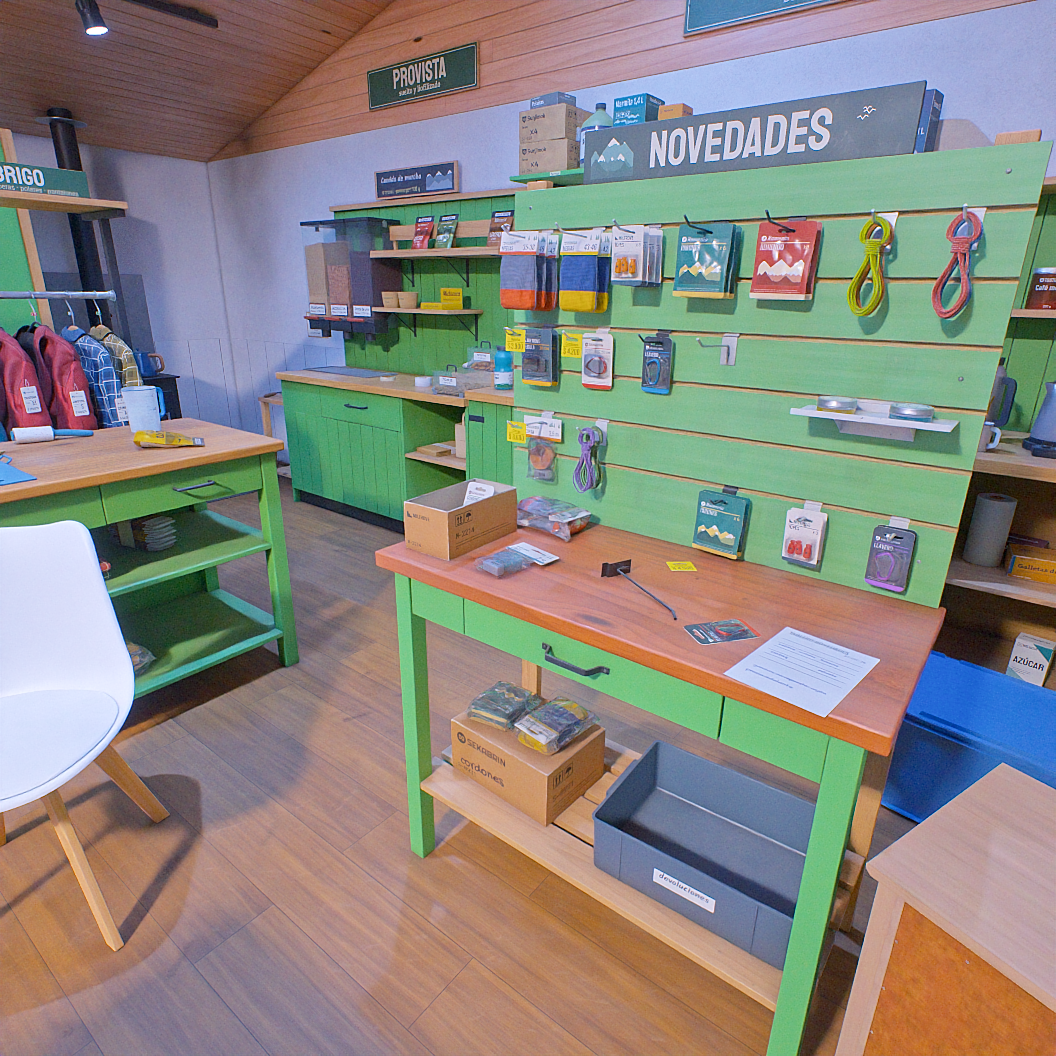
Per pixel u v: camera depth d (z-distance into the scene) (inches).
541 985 53.96
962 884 33.42
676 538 58.15
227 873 63.87
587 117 116.34
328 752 80.71
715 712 40.50
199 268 199.23
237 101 165.09
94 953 56.05
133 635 95.14
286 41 145.24
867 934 35.41
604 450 60.35
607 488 61.22
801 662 39.74
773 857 54.86
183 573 82.99
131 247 183.89
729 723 40.19
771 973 45.59
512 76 126.68
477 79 130.72
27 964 55.06
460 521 54.04
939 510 45.13
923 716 68.12
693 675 39.48
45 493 68.39
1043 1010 28.54
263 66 152.66
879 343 45.17
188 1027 50.55
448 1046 49.52
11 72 137.19
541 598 47.60
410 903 61.01
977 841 36.07
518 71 125.65
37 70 138.22
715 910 47.46
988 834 36.55
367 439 149.53
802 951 41.00
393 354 165.77
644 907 50.35
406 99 142.66
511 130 129.83
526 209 58.80
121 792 73.89
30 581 61.08
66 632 62.09
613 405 58.56
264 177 179.78
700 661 39.73
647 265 50.43
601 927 58.96
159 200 186.82
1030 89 83.32
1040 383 89.73
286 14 136.29
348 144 157.53
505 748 59.13
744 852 55.31
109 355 102.41
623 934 58.34
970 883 33.48
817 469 49.33
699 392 53.39
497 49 127.14
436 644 105.63
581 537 59.52
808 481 49.96
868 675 38.51
